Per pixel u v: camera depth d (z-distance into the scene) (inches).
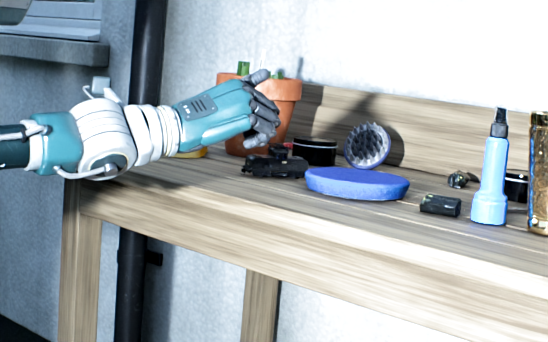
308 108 70.32
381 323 67.95
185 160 58.24
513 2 58.97
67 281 59.20
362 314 69.16
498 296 37.44
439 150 62.36
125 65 87.49
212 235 49.25
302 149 61.47
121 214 54.72
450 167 61.83
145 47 80.76
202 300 81.60
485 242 40.51
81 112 38.61
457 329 38.91
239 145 62.10
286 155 53.85
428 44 63.78
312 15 70.97
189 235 50.54
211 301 80.78
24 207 101.65
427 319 39.96
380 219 43.83
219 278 79.90
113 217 55.30
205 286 81.22
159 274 85.58
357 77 68.28
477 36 61.02
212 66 79.07
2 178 104.74
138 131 39.49
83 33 91.25
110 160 38.42
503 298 37.28
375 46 66.97
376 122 65.93
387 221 43.47
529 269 35.84
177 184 49.31
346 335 70.34
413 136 63.78
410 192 53.31
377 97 65.74
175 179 50.18
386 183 49.04
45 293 99.62
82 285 59.01
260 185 51.15
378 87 67.00
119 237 84.34
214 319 80.65
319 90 69.46
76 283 58.63
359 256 42.41
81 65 89.02
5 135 36.15
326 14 69.99
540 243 41.48
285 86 60.96
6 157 36.46
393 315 41.23
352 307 69.79
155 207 52.45
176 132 39.91
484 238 41.56
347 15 68.59
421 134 63.31
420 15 64.08
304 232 43.20
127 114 39.95
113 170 38.57
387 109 65.19
